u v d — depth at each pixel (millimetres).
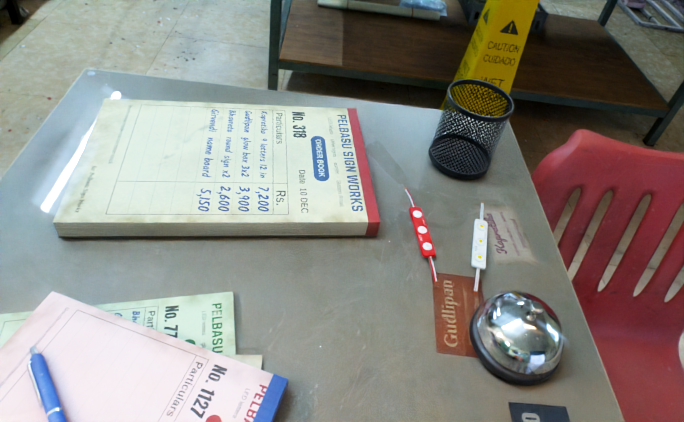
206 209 491
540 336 414
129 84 666
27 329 382
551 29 2655
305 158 570
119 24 2418
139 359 379
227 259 483
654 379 933
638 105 2184
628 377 931
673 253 878
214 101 667
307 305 459
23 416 338
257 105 631
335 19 2340
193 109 605
